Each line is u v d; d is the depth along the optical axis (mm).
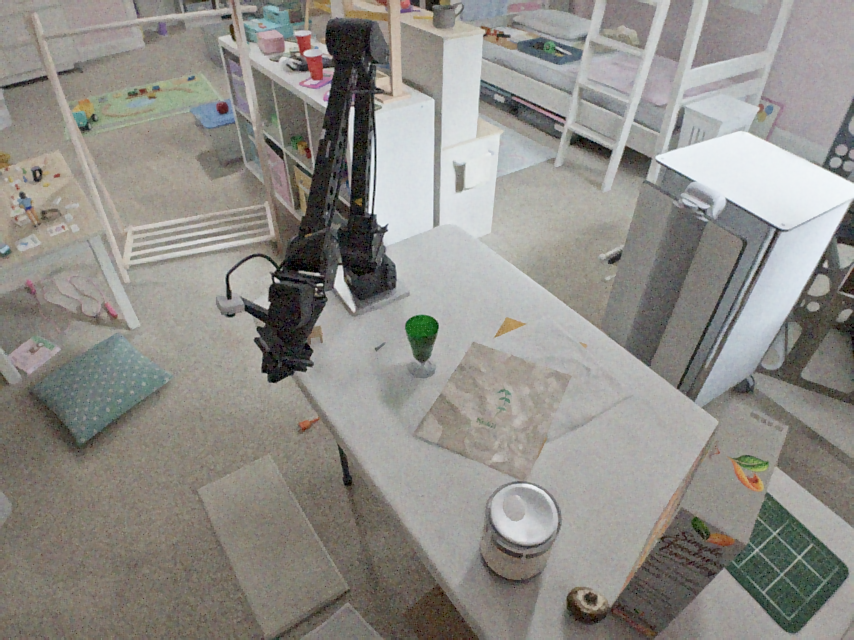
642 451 961
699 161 1519
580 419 1010
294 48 2598
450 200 2487
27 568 1492
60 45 4568
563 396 1051
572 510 878
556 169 3315
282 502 1677
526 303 1256
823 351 2179
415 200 2360
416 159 2231
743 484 557
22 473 1727
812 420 1914
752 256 1379
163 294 2416
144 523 1615
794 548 817
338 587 1487
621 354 1138
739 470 570
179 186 3144
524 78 3579
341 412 1023
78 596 1442
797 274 1573
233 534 1592
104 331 2237
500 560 749
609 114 3141
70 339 2200
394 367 1107
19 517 1610
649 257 1569
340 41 898
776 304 1629
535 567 754
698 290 1454
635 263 1627
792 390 2021
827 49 3153
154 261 2599
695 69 2712
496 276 1329
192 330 2246
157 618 1411
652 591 654
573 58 3468
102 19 4994
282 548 1568
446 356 1131
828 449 1820
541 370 1098
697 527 541
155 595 1457
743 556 811
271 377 921
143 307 2351
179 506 1662
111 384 1893
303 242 813
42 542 1554
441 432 990
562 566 809
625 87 3137
